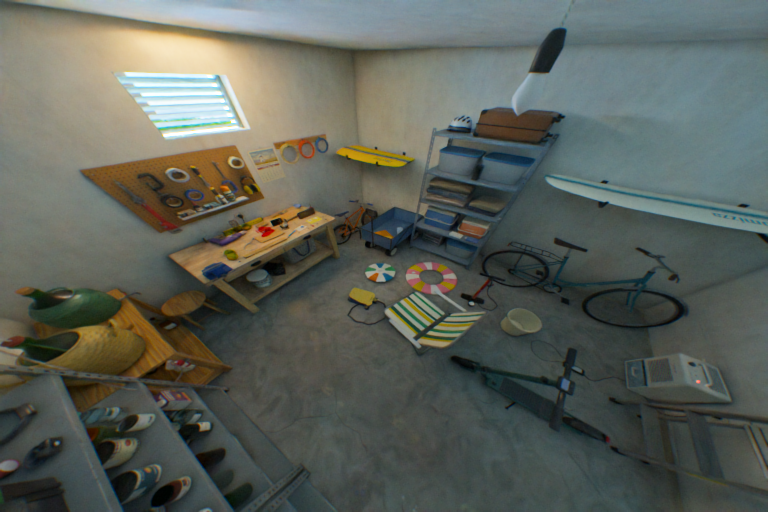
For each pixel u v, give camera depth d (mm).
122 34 1102
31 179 1125
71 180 1224
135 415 878
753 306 1567
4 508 462
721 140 1347
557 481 1344
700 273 1892
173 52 1258
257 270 2198
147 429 909
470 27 1037
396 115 2302
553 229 2292
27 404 686
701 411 1291
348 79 2211
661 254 1943
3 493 486
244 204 2054
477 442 1480
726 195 1496
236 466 1058
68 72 1046
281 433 1489
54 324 1259
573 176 1873
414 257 3001
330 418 1562
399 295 2467
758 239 1565
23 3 890
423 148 2407
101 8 925
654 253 1966
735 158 1367
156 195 1526
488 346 2019
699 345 1716
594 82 1445
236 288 2214
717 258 1760
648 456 1306
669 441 1511
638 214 1825
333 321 2182
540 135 1492
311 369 1819
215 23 1134
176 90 1415
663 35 1067
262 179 2072
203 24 1167
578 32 1064
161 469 816
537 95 416
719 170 1434
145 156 1397
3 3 865
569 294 2546
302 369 1818
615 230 1998
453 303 1981
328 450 1428
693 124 1359
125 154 1327
